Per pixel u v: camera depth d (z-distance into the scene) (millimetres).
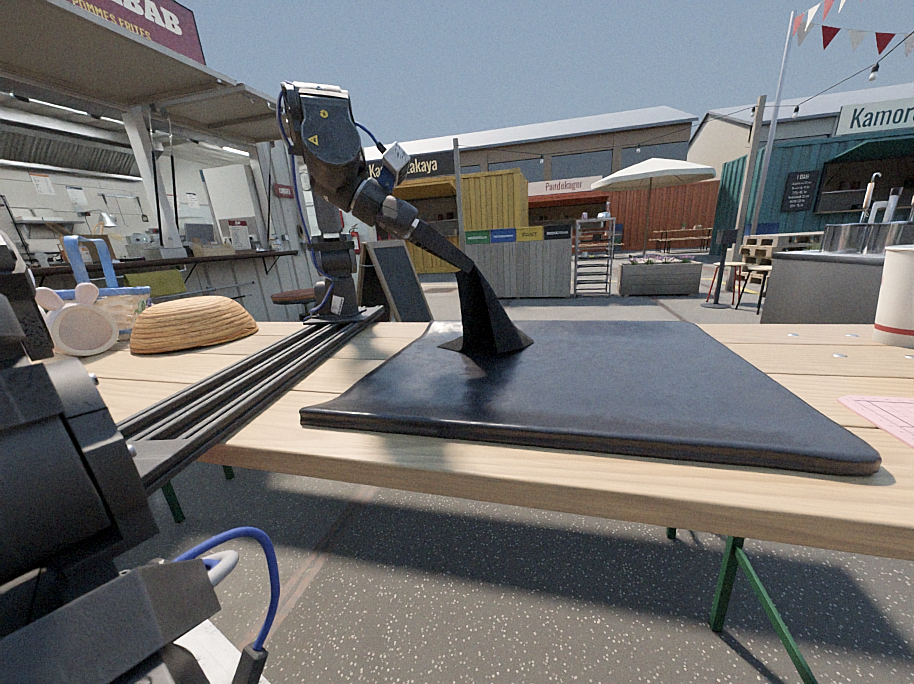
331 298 763
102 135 3775
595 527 1134
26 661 70
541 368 474
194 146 4685
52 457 87
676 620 853
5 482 81
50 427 88
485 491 277
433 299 5655
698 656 779
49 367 100
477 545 1094
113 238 4398
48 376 87
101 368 598
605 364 475
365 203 427
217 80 2195
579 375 444
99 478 94
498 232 4972
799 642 794
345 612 918
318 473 318
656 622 851
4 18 1599
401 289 2615
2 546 82
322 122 351
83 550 105
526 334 638
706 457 269
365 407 377
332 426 356
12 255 202
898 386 371
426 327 743
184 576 106
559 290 5015
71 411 93
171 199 5039
